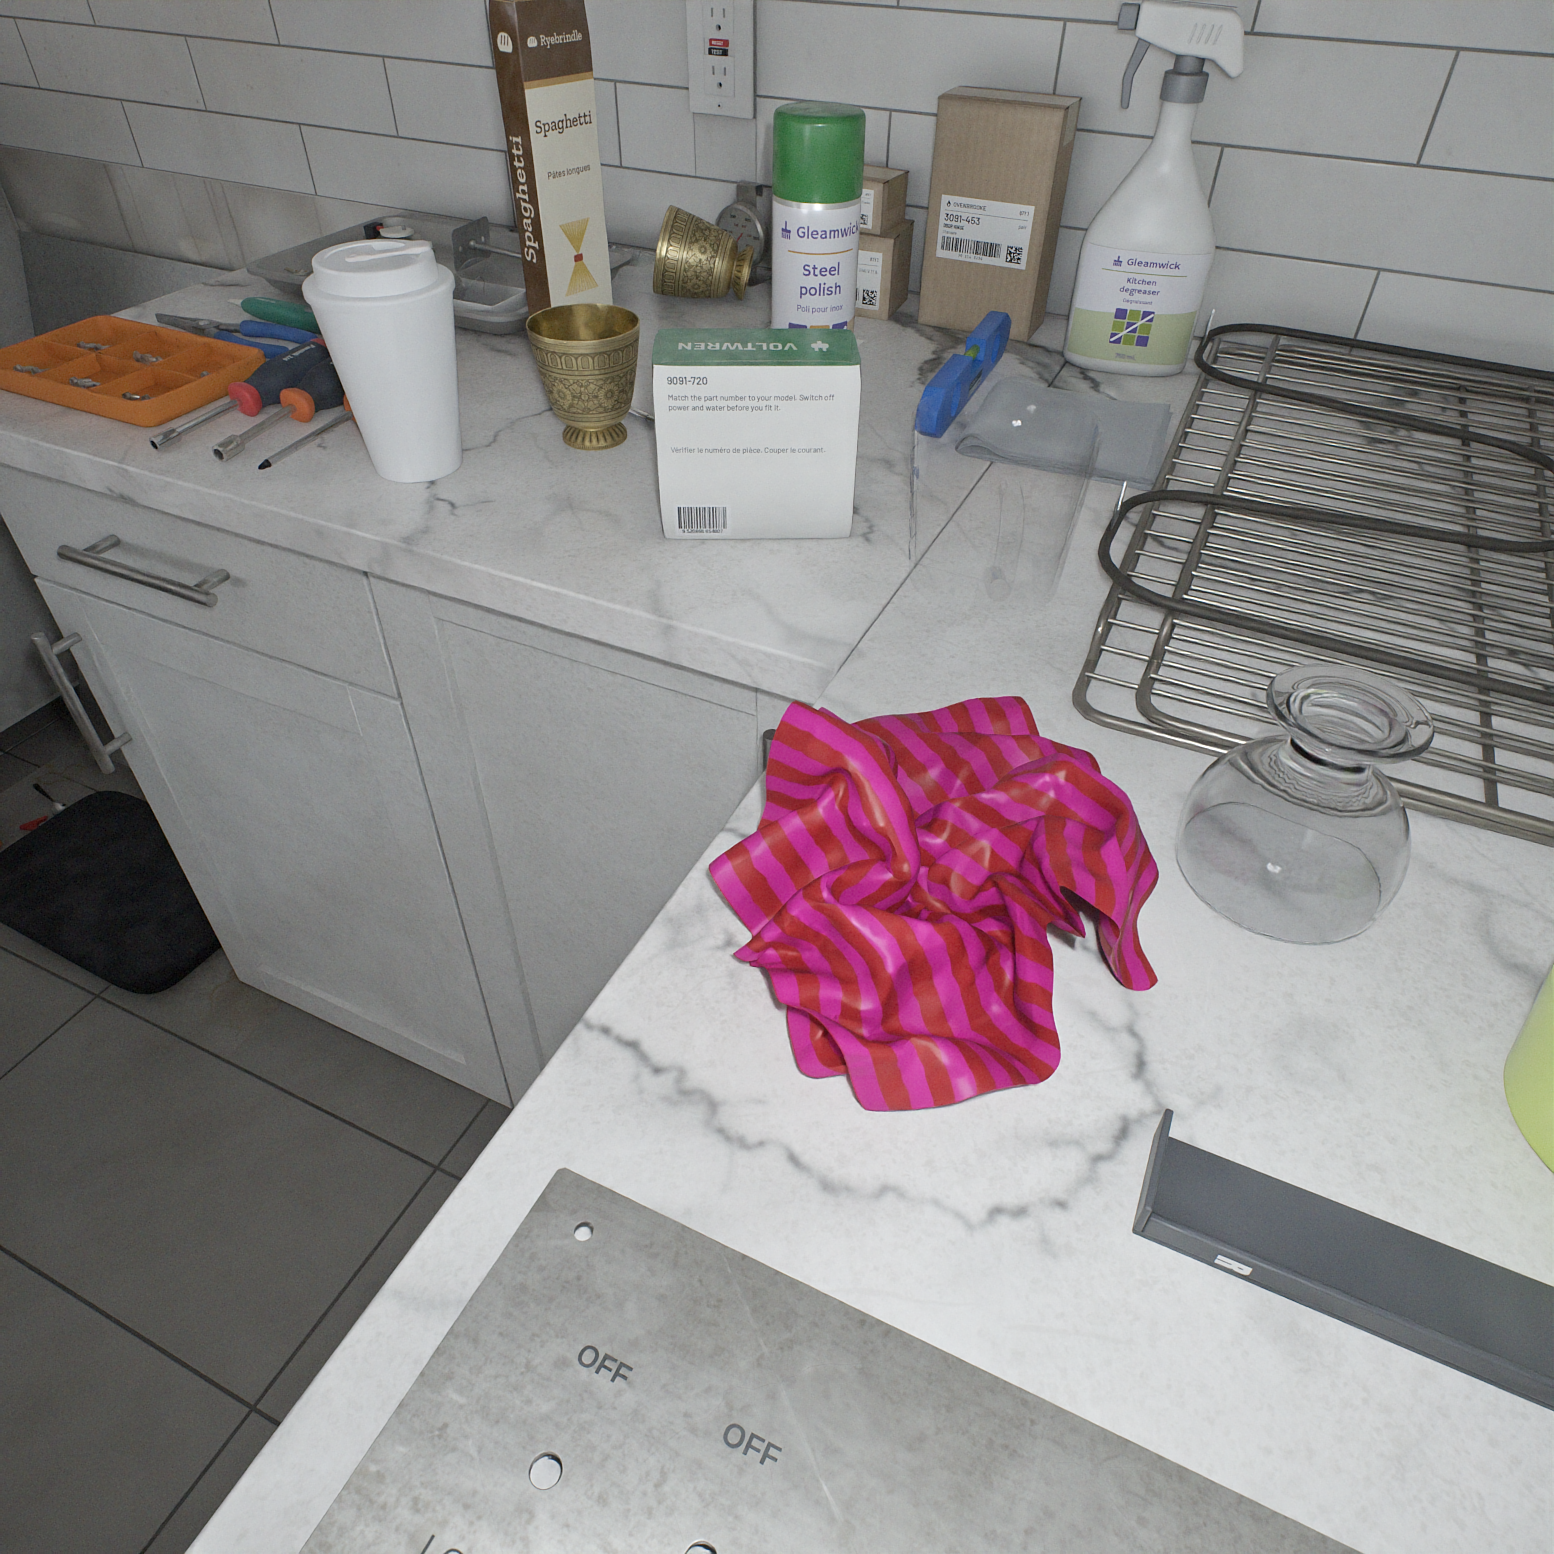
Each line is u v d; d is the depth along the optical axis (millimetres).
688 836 851
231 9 1253
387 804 1004
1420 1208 375
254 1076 1455
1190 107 827
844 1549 286
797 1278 354
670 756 802
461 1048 1264
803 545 717
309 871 1179
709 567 694
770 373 648
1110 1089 409
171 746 1142
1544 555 693
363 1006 1339
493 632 791
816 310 797
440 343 723
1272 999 442
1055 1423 310
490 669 833
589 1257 344
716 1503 294
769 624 645
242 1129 1394
